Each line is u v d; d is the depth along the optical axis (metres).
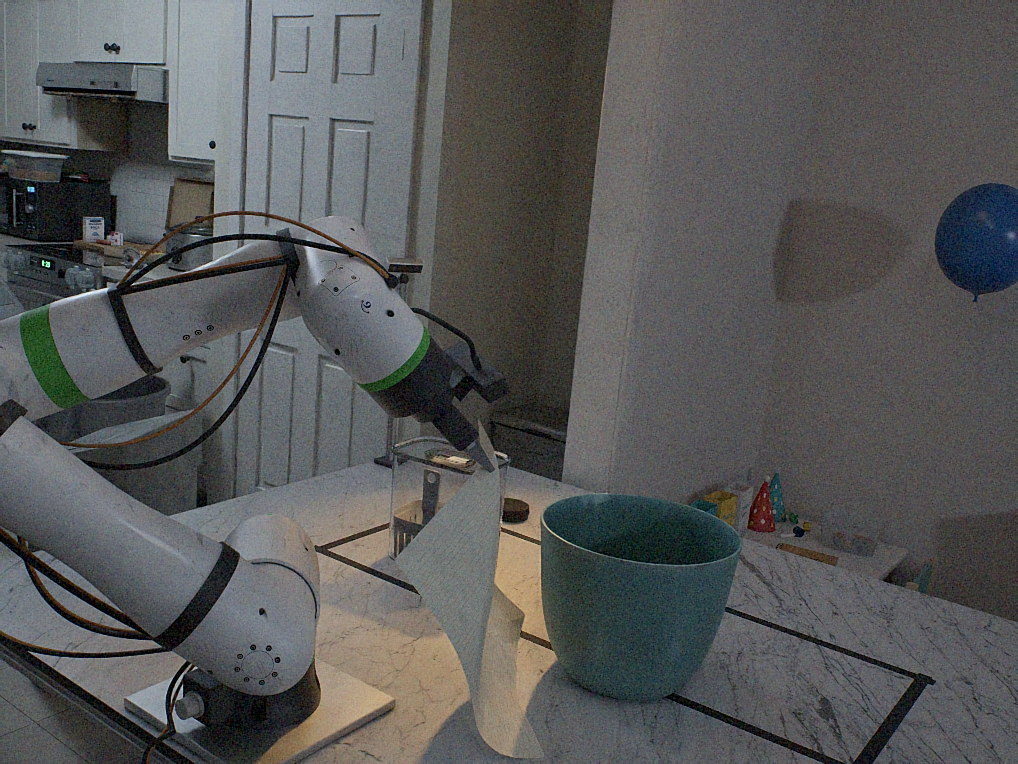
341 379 3.329
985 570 2.806
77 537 1.010
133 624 1.094
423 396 1.142
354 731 1.308
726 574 1.394
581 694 1.453
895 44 2.768
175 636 1.043
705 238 2.538
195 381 3.896
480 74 3.017
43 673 1.428
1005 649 1.726
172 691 1.277
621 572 1.343
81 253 4.503
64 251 4.518
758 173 2.722
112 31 4.396
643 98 2.189
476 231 3.161
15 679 2.697
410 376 1.124
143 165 4.907
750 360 2.956
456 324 3.177
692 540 1.585
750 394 3.013
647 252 2.282
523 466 3.341
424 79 2.947
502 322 3.377
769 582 1.926
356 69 3.109
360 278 1.067
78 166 5.251
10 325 1.139
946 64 2.696
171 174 4.782
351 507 2.120
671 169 2.316
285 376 3.497
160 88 4.202
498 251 3.276
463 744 1.301
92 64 4.266
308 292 1.070
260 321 1.189
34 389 1.130
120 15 4.347
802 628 1.738
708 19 2.310
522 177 3.298
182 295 1.158
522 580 1.831
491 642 1.443
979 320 2.732
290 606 1.101
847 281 2.934
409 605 1.687
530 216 3.380
